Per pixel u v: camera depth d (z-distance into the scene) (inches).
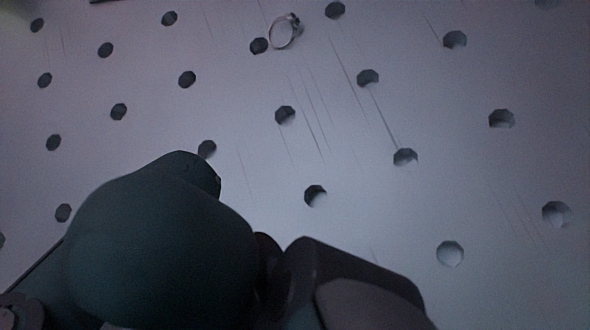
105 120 10.73
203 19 10.83
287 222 8.75
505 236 7.63
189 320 2.15
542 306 7.18
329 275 2.05
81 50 11.63
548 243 7.42
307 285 2.02
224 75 10.18
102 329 9.14
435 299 7.63
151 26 11.22
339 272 2.09
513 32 8.65
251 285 2.38
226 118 9.83
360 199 8.49
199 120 10.00
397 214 8.23
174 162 4.21
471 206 7.92
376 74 9.28
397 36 9.30
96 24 11.76
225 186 9.34
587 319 6.97
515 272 7.43
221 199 9.28
